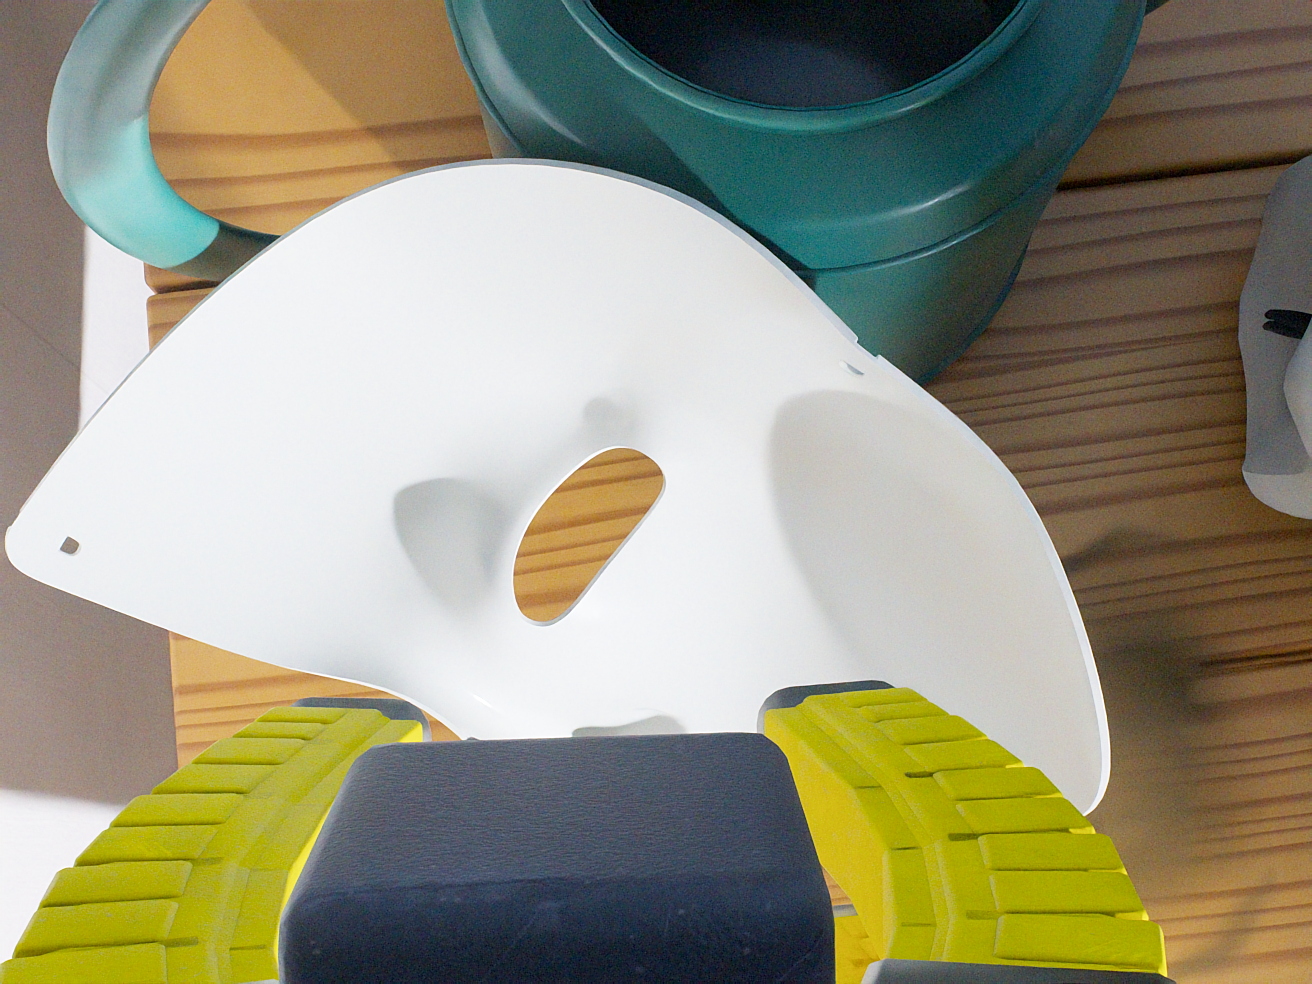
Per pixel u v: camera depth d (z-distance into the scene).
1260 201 0.428
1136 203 0.428
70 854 0.560
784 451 0.349
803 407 0.334
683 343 0.331
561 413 0.361
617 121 0.302
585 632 0.371
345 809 0.129
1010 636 0.341
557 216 0.311
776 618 0.375
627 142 0.302
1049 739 0.346
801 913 0.112
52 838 0.546
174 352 0.347
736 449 0.352
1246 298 0.412
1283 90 0.433
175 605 0.362
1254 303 0.410
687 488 0.360
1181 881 0.402
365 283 0.345
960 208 0.306
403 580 0.373
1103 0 0.307
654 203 0.297
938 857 0.196
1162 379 0.421
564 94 0.304
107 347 0.664
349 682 0.410
